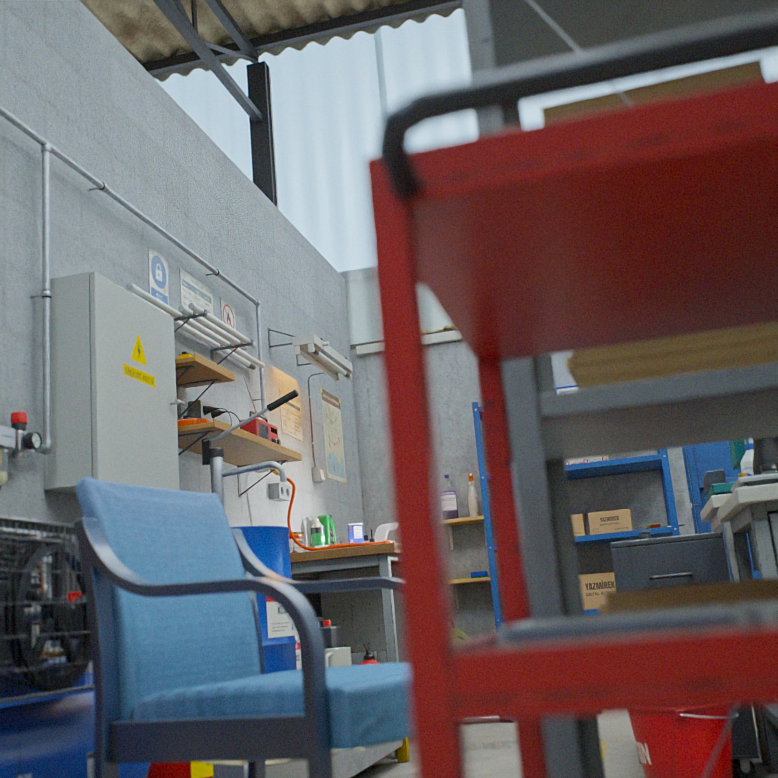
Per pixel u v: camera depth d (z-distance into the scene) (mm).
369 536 5867
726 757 2521
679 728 2502
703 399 1143
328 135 6576
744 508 2664
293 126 6634
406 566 617
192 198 4027
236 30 6369
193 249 3964
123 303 2964
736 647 561
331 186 6496
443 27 6531
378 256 665
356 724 1466
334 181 6479
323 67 6690
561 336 1037
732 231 774
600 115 647
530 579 1134
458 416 5880
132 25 6533
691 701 561
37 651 1904
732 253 825
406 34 6537
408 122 604
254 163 6591
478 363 1101
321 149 6553
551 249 778
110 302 2887
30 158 2888
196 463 3712
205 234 4108
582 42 1595
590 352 1298
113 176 3380
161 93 3869
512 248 769
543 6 1490
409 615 611
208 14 6484
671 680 566
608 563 5494
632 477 5556
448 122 6356
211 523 2033
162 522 1885
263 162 6575
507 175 655
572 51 1619
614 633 635
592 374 1292
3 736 1783
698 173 660
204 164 4205
